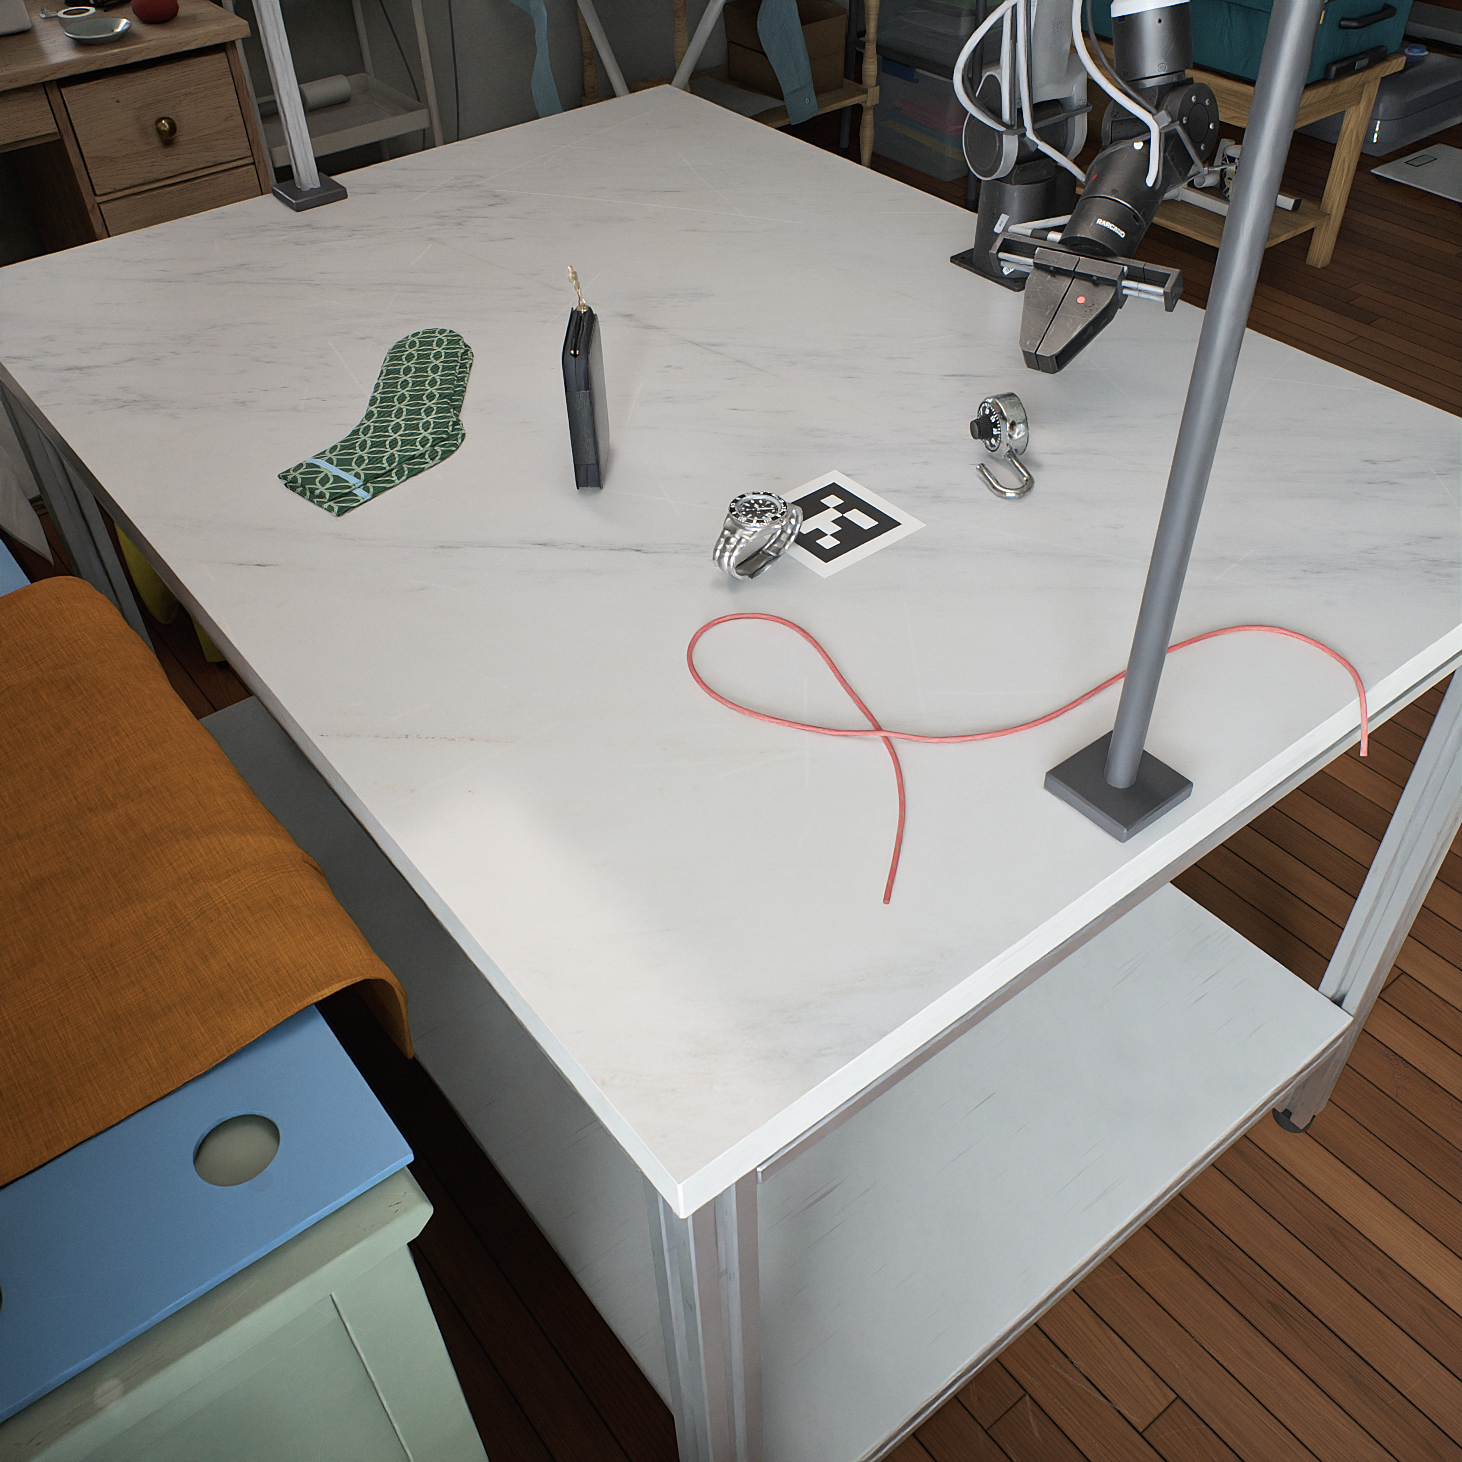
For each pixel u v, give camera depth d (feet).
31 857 2.681
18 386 3.935
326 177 4.888
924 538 3.240
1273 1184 4.983
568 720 2.797
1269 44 1.713
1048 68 3.868
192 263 4.470
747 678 2.881
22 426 4.612
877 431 3.602
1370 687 2.816
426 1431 2.682
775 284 4.260
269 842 2.670
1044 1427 4.386
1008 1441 4.358
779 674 2.888
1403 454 3.463
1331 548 3.175
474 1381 4.532
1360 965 4.472
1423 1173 5.005
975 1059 4.507
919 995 2.277
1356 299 10.132
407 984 4.782
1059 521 3.279
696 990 2.294
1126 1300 4.682
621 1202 4.163
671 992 2.293
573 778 2.673
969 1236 4.059
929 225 4.562
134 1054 2.348
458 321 4.122
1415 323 9.835
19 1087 2.305
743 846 2.531
